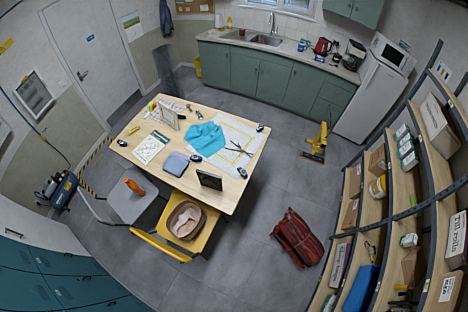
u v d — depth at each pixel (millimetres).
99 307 631
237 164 1066
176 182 1014
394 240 604
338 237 1270
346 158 1912
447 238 243
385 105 1336
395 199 735
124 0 1328
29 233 649
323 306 960
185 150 1134
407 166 788
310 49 1692
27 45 592
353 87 1471
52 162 1433
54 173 1493
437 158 476
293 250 1367
